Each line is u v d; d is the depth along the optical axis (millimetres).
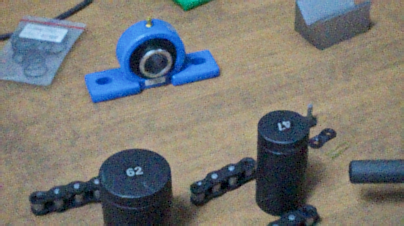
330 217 935
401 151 1004
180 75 1082
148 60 1085
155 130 1033
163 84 1088
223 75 1102
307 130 891
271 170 903
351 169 900
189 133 1029
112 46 1146
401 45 1142
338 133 1026
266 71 1107
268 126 896
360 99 1068
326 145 1012
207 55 1109
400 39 1151
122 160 864
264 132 890
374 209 942
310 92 1078
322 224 928
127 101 1070
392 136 1021
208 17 1188
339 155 1001
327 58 1124
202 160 998
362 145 1012
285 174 902
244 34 1161
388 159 995
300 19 1147
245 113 1052
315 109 1056
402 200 951
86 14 1197
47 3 1217
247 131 1030
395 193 958
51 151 1010
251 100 1069
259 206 943
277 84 1089
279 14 1192
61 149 1013
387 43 1145
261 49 1138
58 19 1182
